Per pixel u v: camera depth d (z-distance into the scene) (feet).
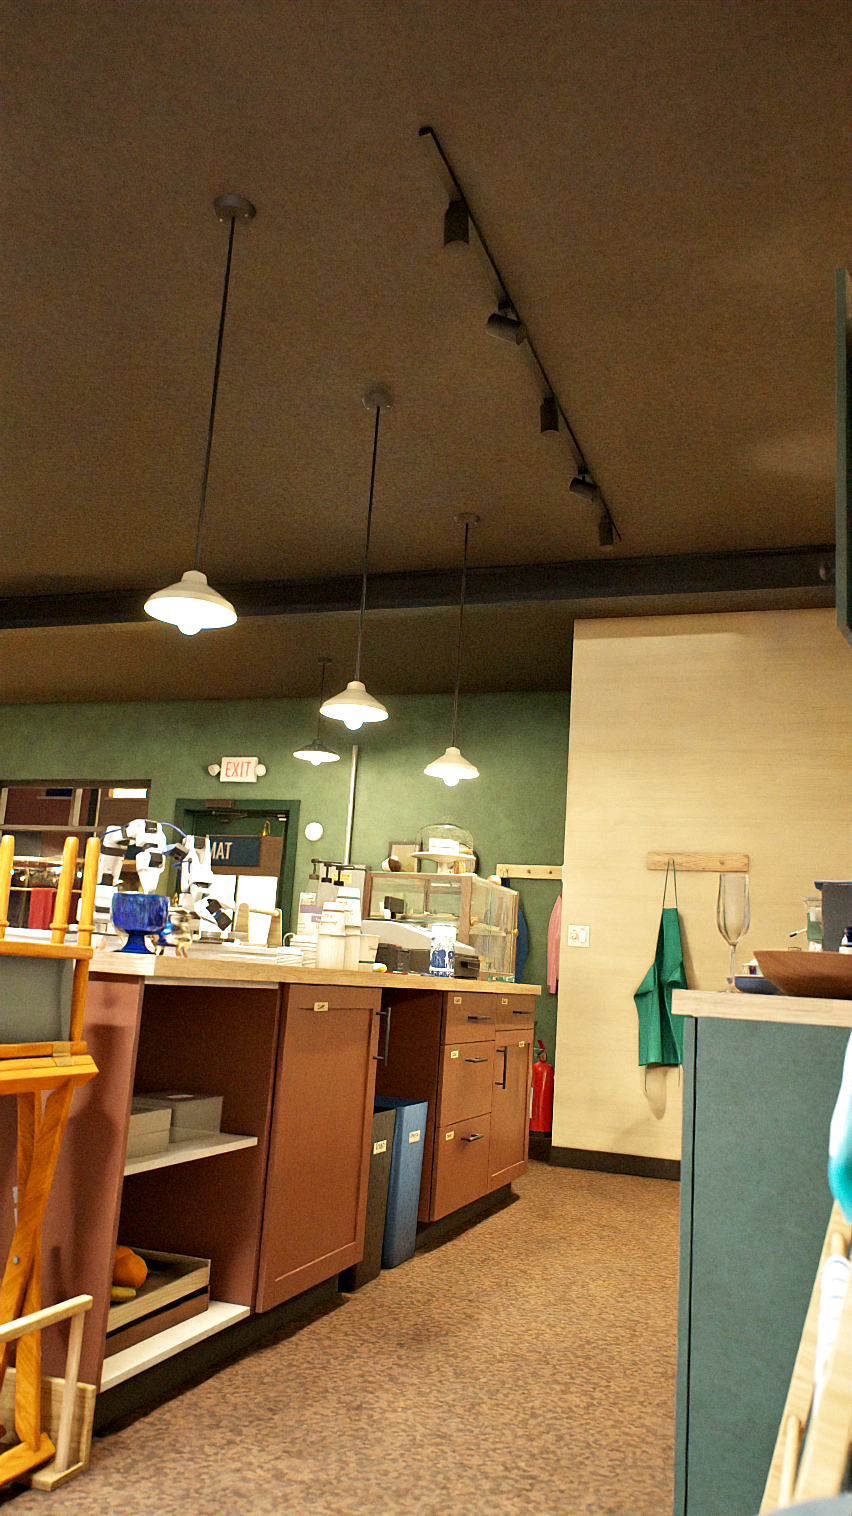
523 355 12.634
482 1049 14.447
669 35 8.301
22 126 9.660
